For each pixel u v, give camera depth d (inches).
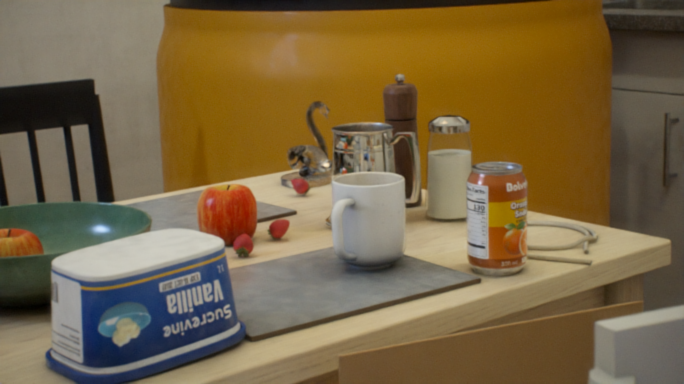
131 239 43.17
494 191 49.58
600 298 55.34
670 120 107.22
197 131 88.87
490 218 49.85
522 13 84.18
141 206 65.17
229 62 85.38
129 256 40.96
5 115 77.41
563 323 42.06
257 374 40.90
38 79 127.24
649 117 110.41
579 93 88.13
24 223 54.15
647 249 54.53
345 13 81.69
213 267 41.53
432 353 39.97
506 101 83.63
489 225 49.93
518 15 84.02
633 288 55.81
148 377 39.96
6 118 77.48
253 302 47.08
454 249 55.09
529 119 84.87
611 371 26.86
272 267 52.07
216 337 41.77
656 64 108.99
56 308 40.66
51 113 79.29
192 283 40.91
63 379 40.07
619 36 111.70
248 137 85.30
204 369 40.52
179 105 90.58
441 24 81.96
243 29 84.92
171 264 40.30
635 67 110.81
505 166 51.27
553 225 58.81
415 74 81.51
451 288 48.69
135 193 136.63
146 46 135.05
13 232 49.20
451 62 81.89
